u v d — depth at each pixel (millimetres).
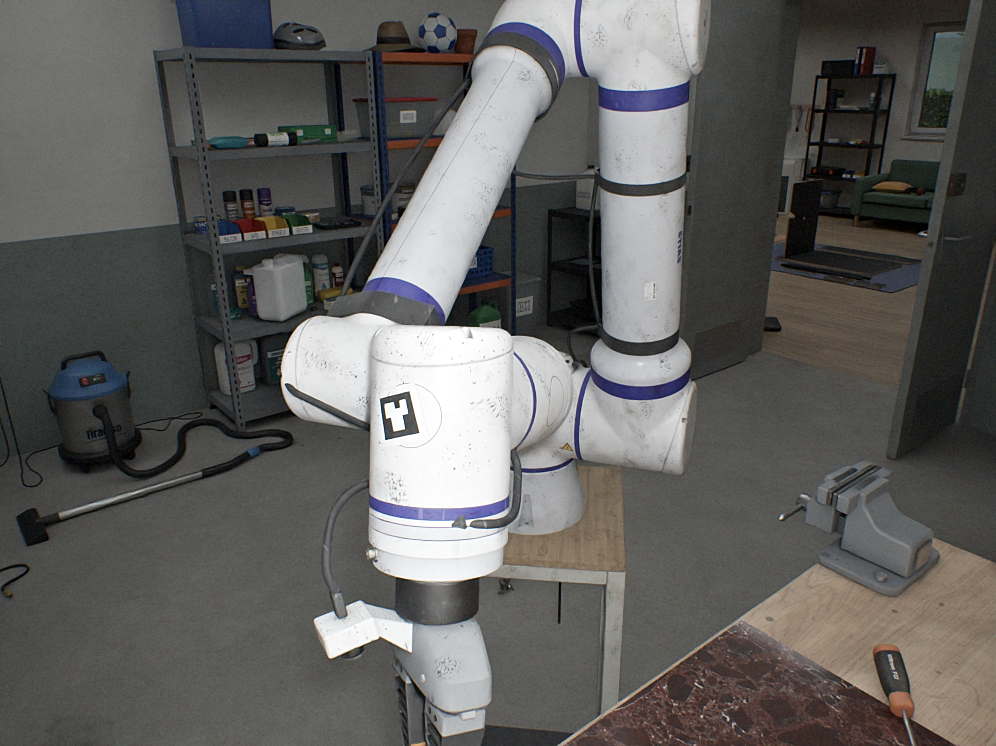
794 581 1179
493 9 4626
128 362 3830
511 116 853
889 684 937
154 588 2644
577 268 5174
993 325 3635
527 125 881
